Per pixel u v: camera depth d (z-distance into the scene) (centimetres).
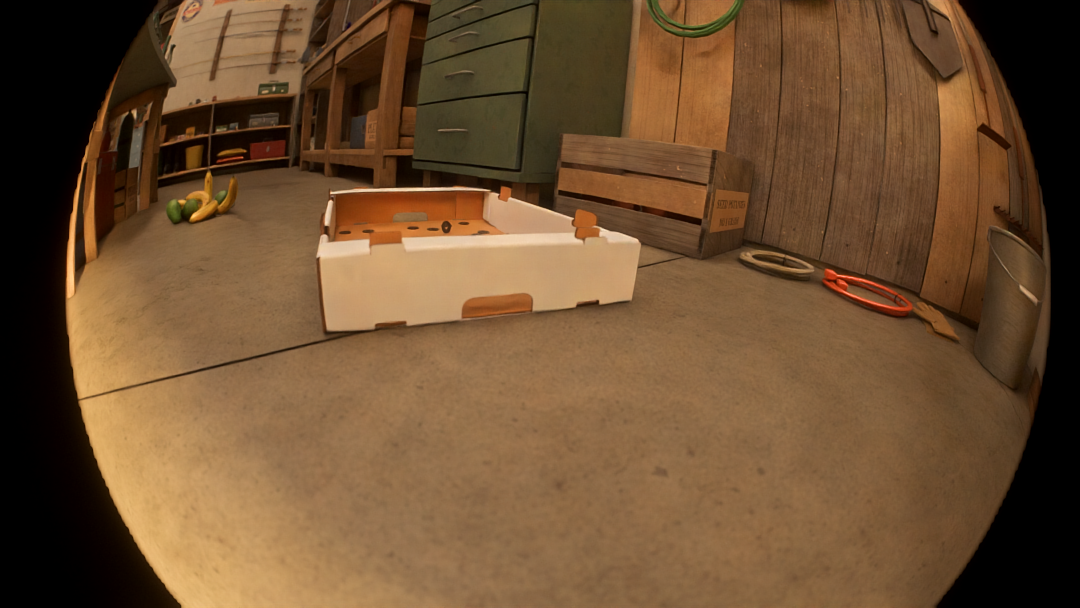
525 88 104.2
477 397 31.6
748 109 103.1
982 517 9.8
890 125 73.4
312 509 17.6
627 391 34.7
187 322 33.2
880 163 78.7
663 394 34.7
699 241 87.4
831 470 24.1
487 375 35.0
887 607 9.7
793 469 24.8
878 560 14.2
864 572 13.8
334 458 22.1
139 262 47.9
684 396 34.5
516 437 27.5
